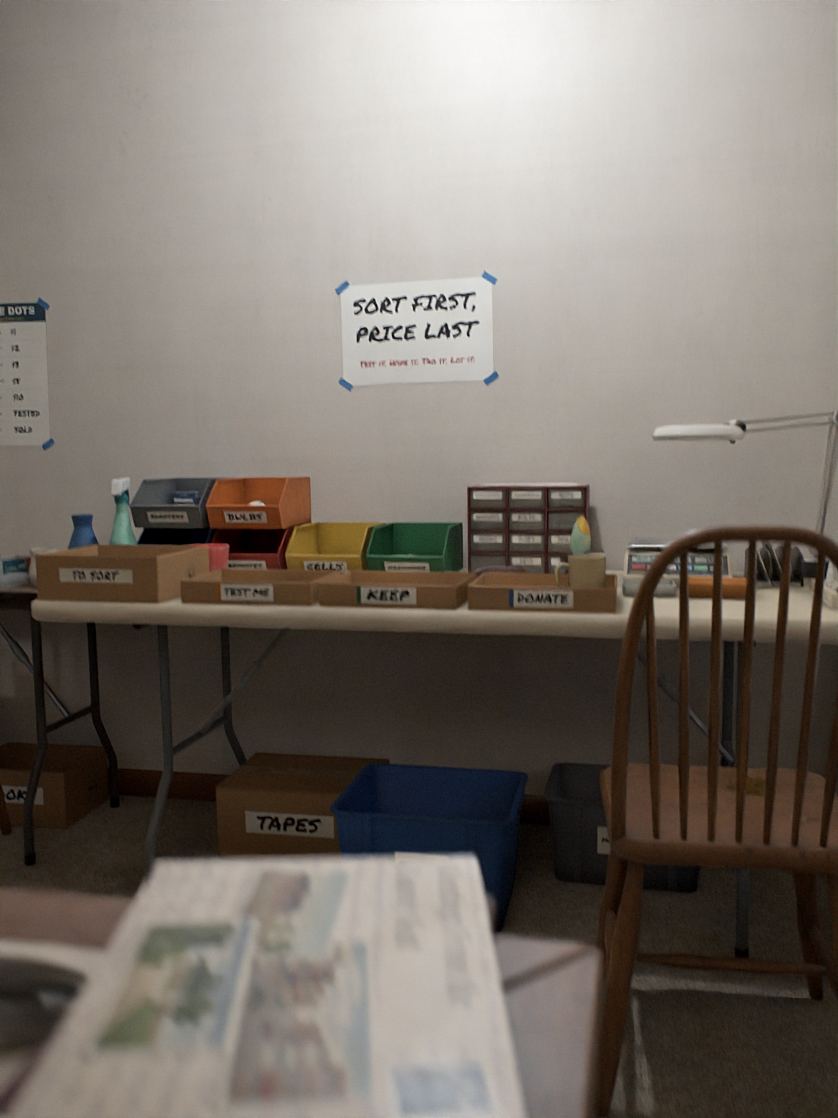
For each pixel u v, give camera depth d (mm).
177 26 2804
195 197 2849
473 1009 482
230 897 607
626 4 2538
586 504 2515
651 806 1550
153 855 2337
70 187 2931
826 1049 1755
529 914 2279
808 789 1772
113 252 2924
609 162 2590
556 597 1994
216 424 2913
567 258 2641
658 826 1552
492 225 2674
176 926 570
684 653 1475
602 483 2687
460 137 2667
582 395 2672
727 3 2486
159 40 2820
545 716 2794
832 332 2518
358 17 2690
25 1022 515
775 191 2510
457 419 2754
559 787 2652
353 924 570
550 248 2647
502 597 2016
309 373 2833
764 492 2598
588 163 2602
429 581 2275
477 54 2633
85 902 683
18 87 2931
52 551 2467
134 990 503
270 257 2820
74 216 2938
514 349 2698
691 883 2369
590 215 2615
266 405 2873
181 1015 480
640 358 2628
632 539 2577
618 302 2625
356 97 2716
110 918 659
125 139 2876
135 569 2186
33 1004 531
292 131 2765
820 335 2525
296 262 2805
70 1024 473
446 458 2774
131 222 2901
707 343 2587
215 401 2906
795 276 2522
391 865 651
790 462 2575
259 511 2600
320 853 2549
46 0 2881
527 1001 554
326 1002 489
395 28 2672
